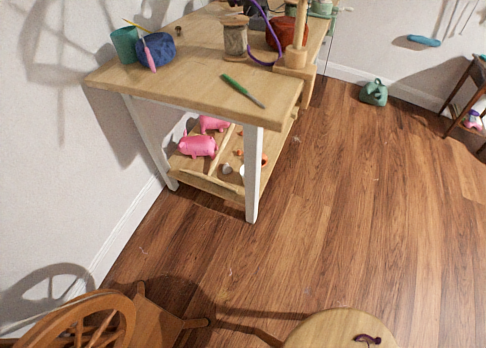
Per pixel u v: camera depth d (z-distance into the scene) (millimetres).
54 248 613
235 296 849
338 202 1094
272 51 552
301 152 1299
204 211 1091
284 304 822
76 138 608
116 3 548
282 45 521
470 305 707
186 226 1044
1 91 357
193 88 451
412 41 1239
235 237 1008
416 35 1196
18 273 489
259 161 679
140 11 645
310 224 1031
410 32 1233
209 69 499
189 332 698
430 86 1436
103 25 545
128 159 875
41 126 483
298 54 425
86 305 355
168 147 1128
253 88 443
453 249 880
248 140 589
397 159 1250
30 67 402
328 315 427
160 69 515
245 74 478
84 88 575
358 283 848
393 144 1327
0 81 347
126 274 898
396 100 1631
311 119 1473
